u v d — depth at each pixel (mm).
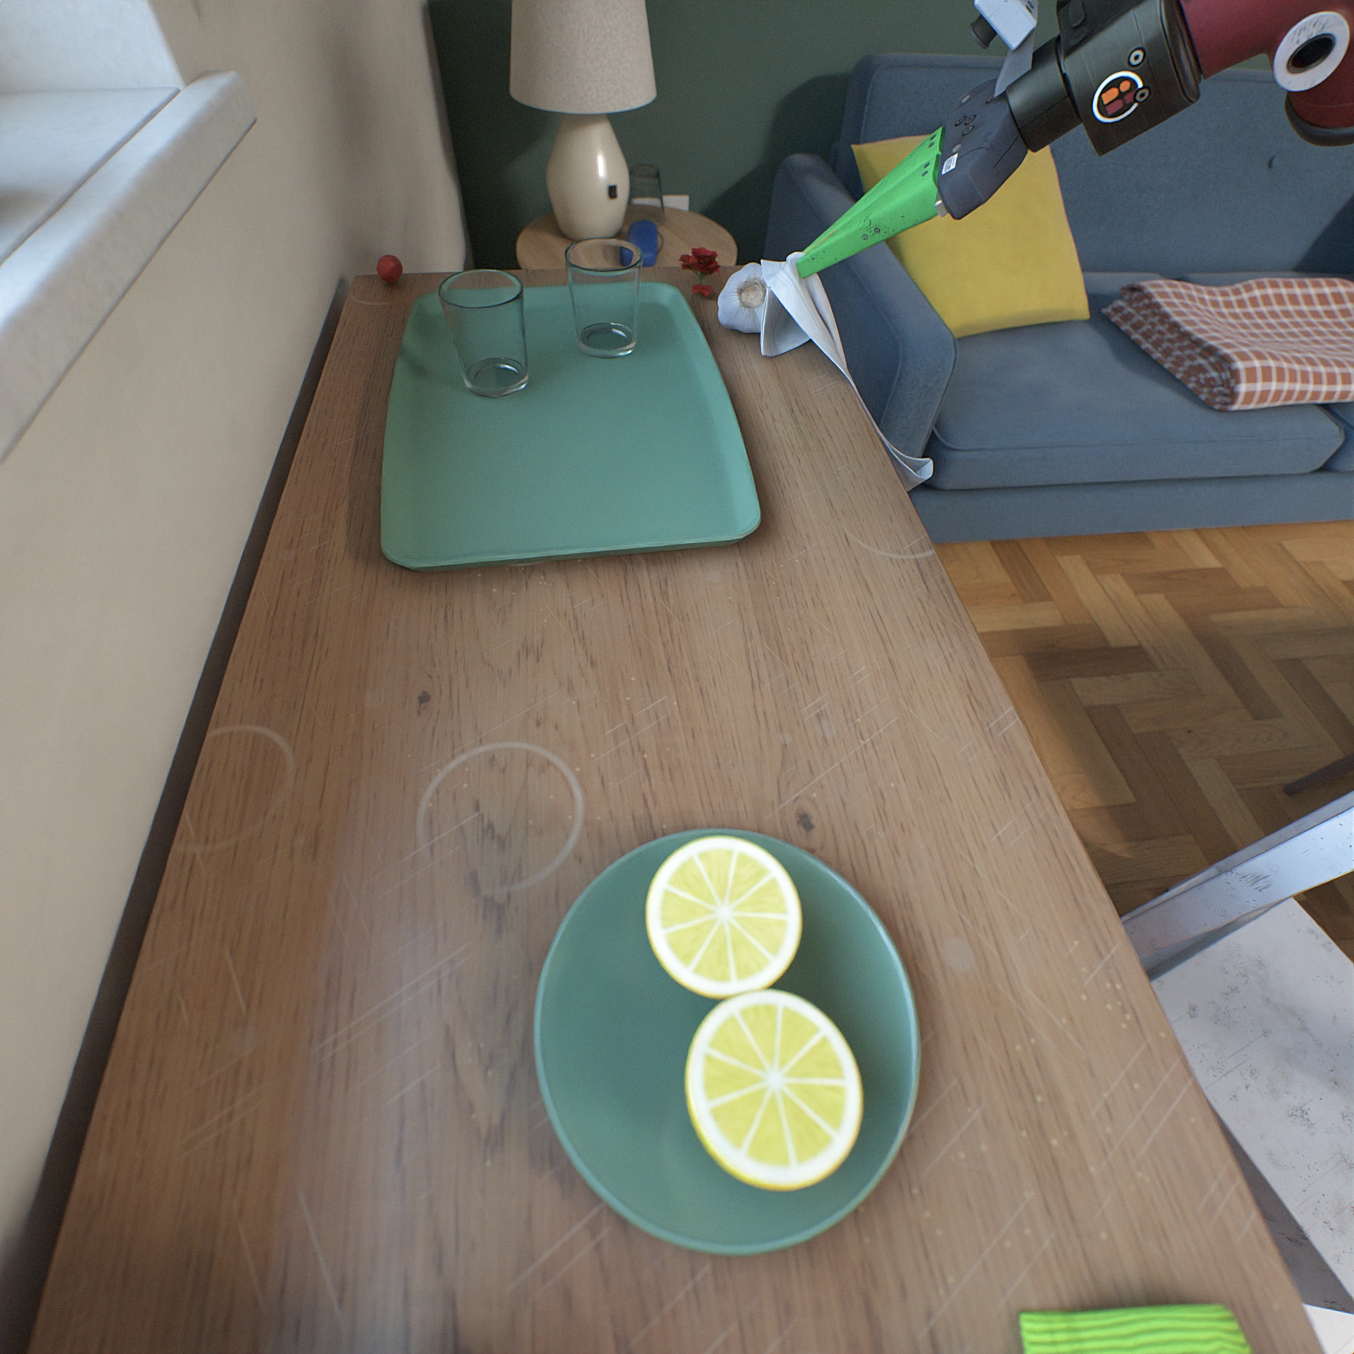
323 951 281
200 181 363
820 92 1434
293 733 342
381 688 360
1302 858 489
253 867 301
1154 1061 268
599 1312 218
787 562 427
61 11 363
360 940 285
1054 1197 240
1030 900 305
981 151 402
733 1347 214
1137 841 1181
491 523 432
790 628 395
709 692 366
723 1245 217
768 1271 226
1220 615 1511
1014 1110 256
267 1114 247
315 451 476
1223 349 1192
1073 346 1333
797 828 322
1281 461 1246
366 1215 231
